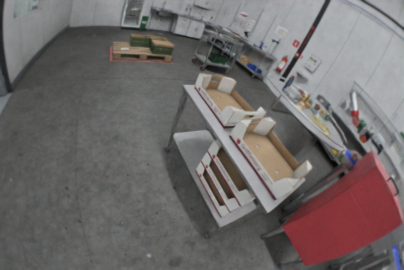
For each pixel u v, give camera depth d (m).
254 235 1.170
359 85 2.038
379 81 1.741
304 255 0.781
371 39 1.586
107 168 1.144
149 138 1.527
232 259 0.969
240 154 0.763
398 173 1.436
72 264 0.543
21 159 0.761
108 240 0.784
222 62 3.480
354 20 1.767
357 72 2.190
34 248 0.441
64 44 2.354
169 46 2.793
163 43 2.761
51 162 0.925
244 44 4.631
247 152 0.735
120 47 2.573
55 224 0.659
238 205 0.821
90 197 0.927
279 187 0.604
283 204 1.519
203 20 5.608
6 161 0.641
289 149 1.253
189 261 0.880
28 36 1.116
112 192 1.032
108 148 1.270
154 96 2.037
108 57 2.430
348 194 0.582
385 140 1.795
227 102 1.082
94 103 1.558
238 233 1.148
